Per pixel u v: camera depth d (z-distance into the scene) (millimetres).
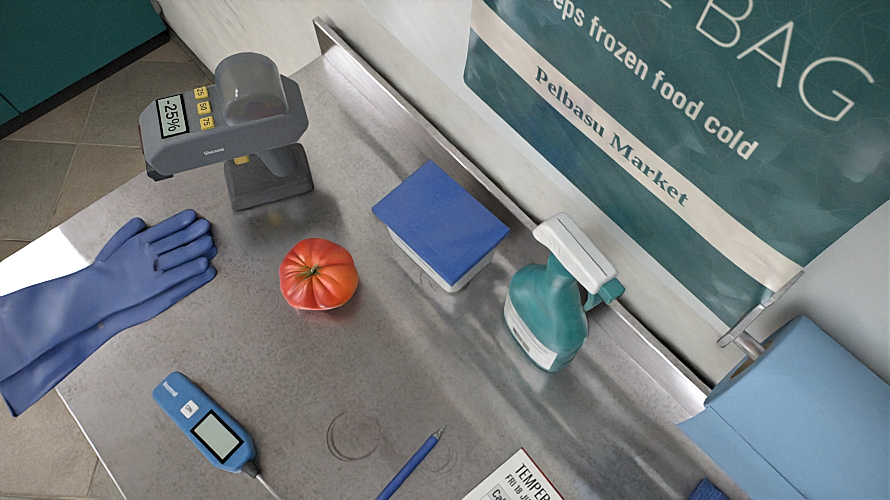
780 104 331
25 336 775
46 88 1893
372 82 868
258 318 797
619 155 472
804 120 326
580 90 458
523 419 744
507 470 713
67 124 2008
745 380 427
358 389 760
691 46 350
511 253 829
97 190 1912
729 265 453
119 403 757
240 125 709
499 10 479
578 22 414
